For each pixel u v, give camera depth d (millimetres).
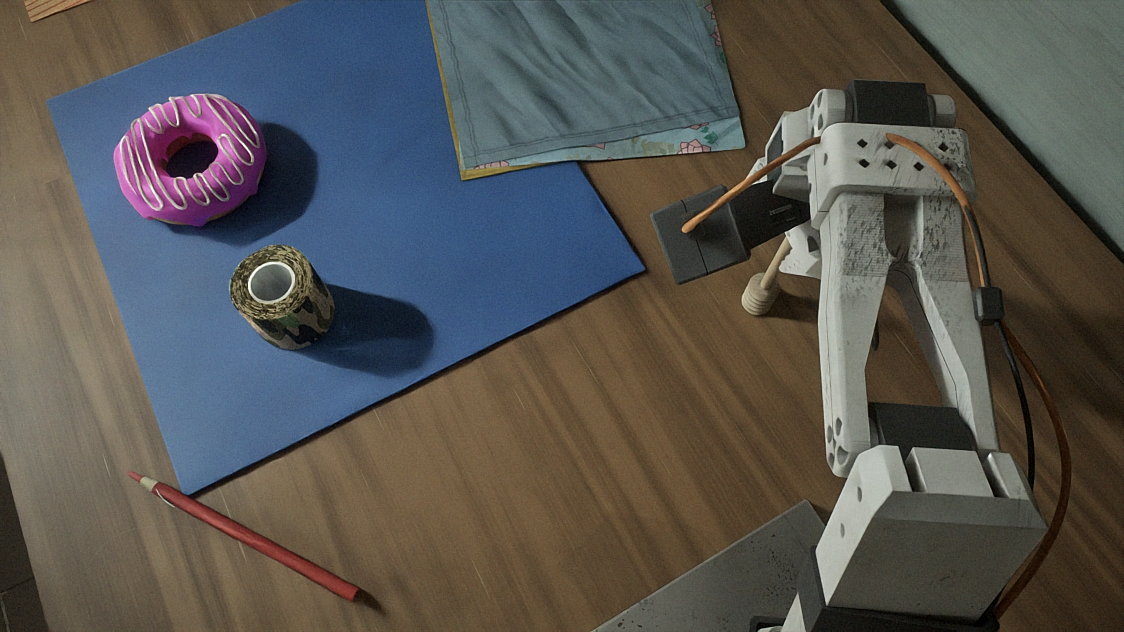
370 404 515
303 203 576
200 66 626
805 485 496
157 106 573
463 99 608
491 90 611
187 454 503
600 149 594
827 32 640
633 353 532
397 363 526
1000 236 565
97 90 618
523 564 478
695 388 522
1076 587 471
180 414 514
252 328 537
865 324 282
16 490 498
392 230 566
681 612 459
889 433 264
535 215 570
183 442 506
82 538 486
